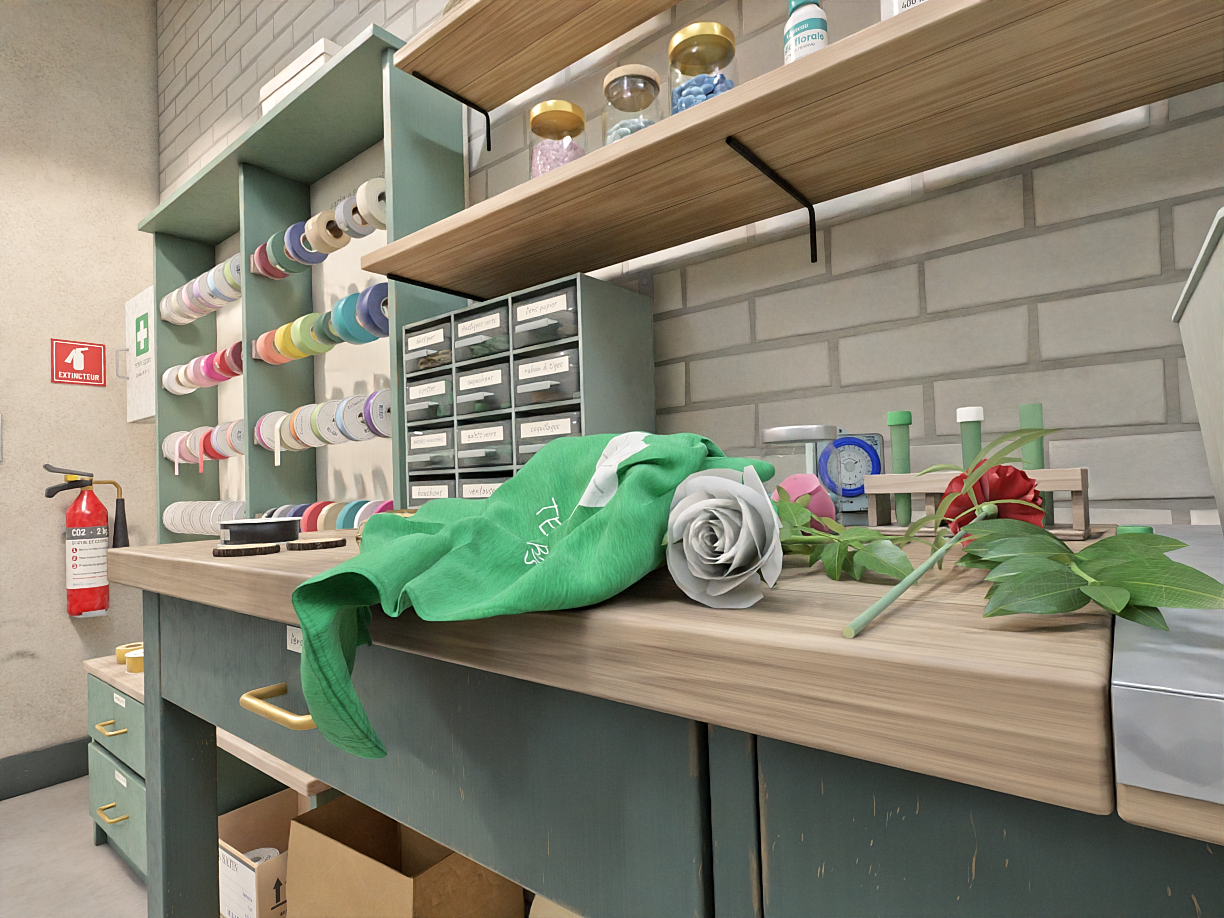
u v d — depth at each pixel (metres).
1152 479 0.649
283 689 0.547
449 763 0.412
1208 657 0.197
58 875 1.615
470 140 1.317
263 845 1.478
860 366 0.829
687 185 0.775
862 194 0.829
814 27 0.637
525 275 1.089
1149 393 0.652
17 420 2.107
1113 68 0.574
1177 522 0.640
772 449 0.908
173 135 2.363
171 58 2.378
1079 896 0.209
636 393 0.929
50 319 2.183
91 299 2.273
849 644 0.228
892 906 0.244
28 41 2.169
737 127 0.651
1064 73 0.579
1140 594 0.222
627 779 0.323
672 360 1.012
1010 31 0.521
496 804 0.384
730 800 0.293
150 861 0.768
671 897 0.307
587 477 0.422
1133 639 0.220
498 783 0.383
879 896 0.247
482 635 0.346
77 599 2.111
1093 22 0.514
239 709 0.610
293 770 1.021
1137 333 0.658
